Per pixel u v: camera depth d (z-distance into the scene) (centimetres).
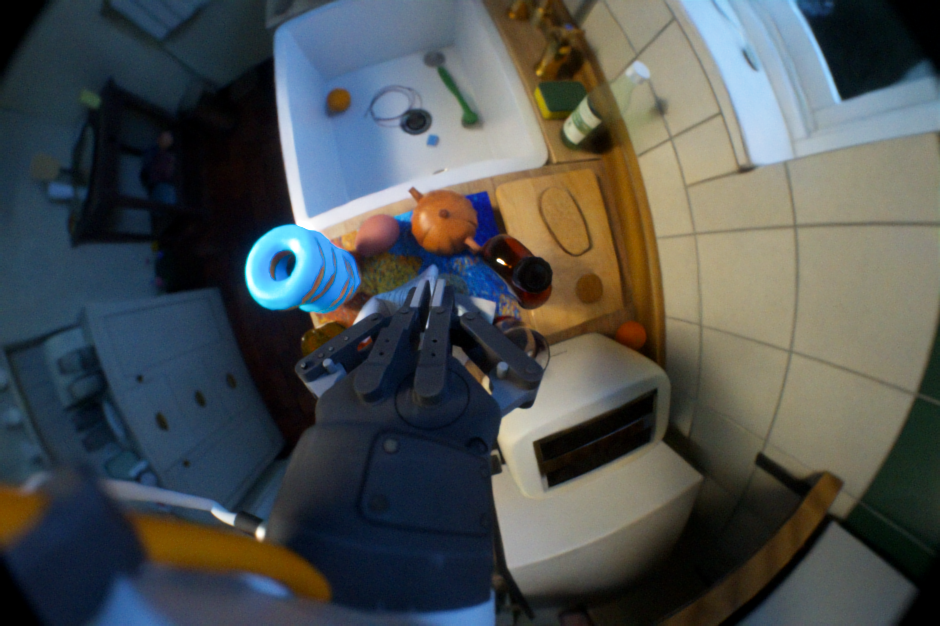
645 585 33.0
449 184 38.1
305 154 37.9
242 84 75.8
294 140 33.9
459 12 35.8
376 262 38.5
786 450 15.1
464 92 53.5
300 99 36.0
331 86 49.3
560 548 22.6
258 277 20.3
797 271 13.5
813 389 12.3
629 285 42.9
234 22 43.4
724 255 23.2
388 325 14.0
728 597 6.9
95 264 47.6
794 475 12.9
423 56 49.8
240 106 93.8
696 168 22.7
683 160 24.1
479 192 37.6
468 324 13.2
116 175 39.7
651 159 29.7
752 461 20.5
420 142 56.0
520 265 19.3
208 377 95.0
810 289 12.2
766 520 15.5
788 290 15.0
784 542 7.2
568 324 41.1
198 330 95.5
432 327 13.1
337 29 32.8
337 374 11.3
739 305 22.5
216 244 112.1
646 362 28.1
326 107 50.3
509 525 28.3
